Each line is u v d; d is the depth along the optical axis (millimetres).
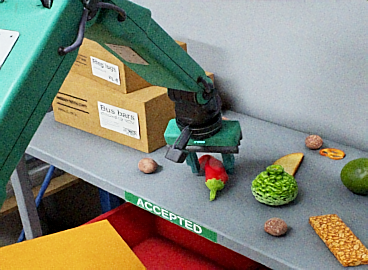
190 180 1075
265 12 1169
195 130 942
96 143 1215
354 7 1042
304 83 1187
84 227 943
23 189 1357
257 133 1234
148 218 1623
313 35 1122
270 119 1290
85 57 1185
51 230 2173
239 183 1061
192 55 1355
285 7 1134
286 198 971
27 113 561
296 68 1183
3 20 581
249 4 1185
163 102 1146
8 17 580
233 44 1260
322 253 880
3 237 1757
